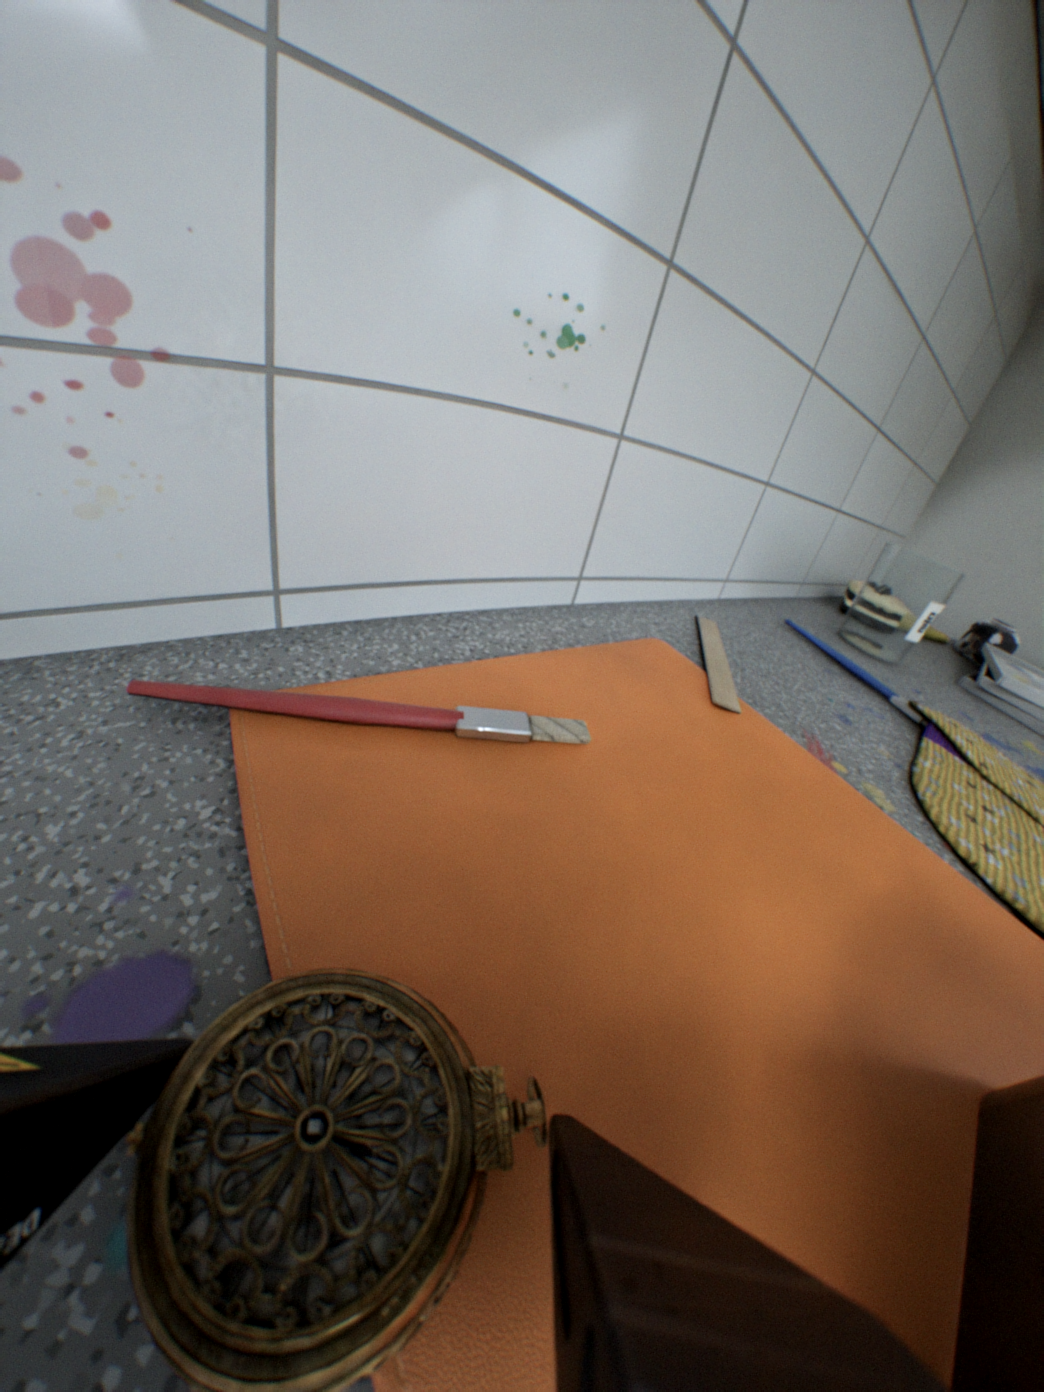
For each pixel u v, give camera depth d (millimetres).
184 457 152
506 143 140
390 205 137
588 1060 91
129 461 142
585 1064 90
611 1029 97
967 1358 53
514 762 171
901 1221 70
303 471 181
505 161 144
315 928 102
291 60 100
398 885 118
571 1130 63
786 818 175
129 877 101
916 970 123
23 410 116
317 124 113
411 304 162
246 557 188
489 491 237
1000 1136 79
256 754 143
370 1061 64
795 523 435
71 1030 72
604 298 200
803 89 174
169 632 186
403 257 150
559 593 312
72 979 80
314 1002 70
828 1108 88
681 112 159
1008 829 202
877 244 264
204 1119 52
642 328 220
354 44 104
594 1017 99
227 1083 57
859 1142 82
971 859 175
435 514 229
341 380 167
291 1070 63
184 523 165
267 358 148
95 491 141
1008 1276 57
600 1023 98
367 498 204
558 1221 51
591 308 200
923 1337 56
